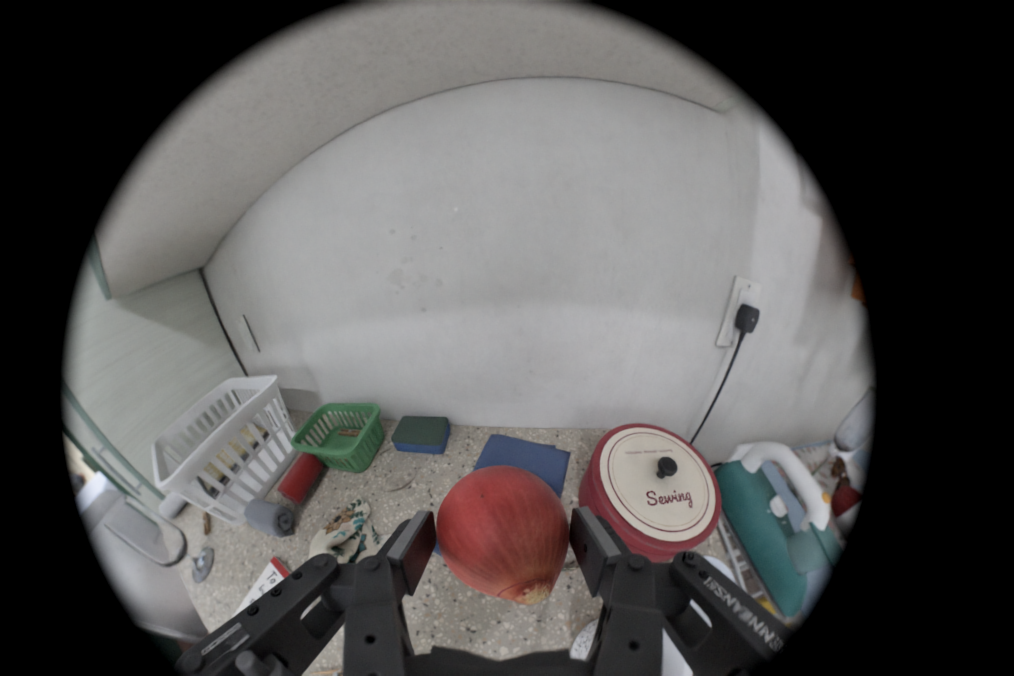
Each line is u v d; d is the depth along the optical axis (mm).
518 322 274
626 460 211
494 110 116
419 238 229
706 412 273
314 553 180
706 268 155
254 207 198
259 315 348
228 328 398
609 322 244
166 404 230
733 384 224
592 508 199
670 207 133
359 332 331
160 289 176
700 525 118
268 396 292
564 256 211
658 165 108
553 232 198
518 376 324
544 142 133
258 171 126
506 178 169
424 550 77
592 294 229
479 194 186
